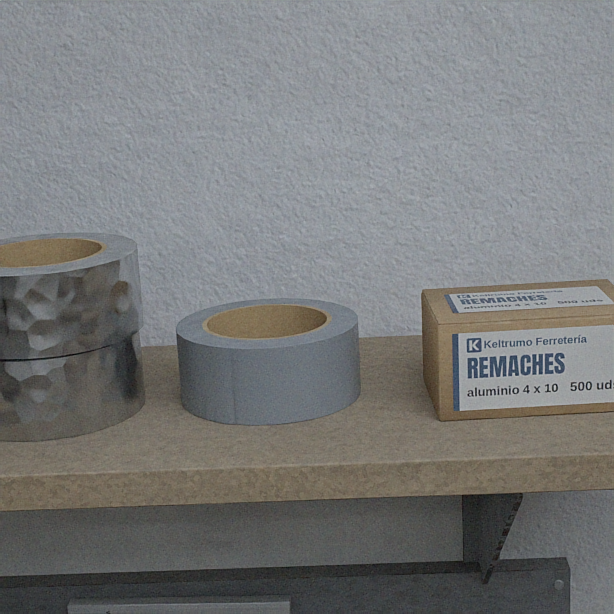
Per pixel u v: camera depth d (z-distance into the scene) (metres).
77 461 0.717
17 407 0.746
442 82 0.876
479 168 0.890
